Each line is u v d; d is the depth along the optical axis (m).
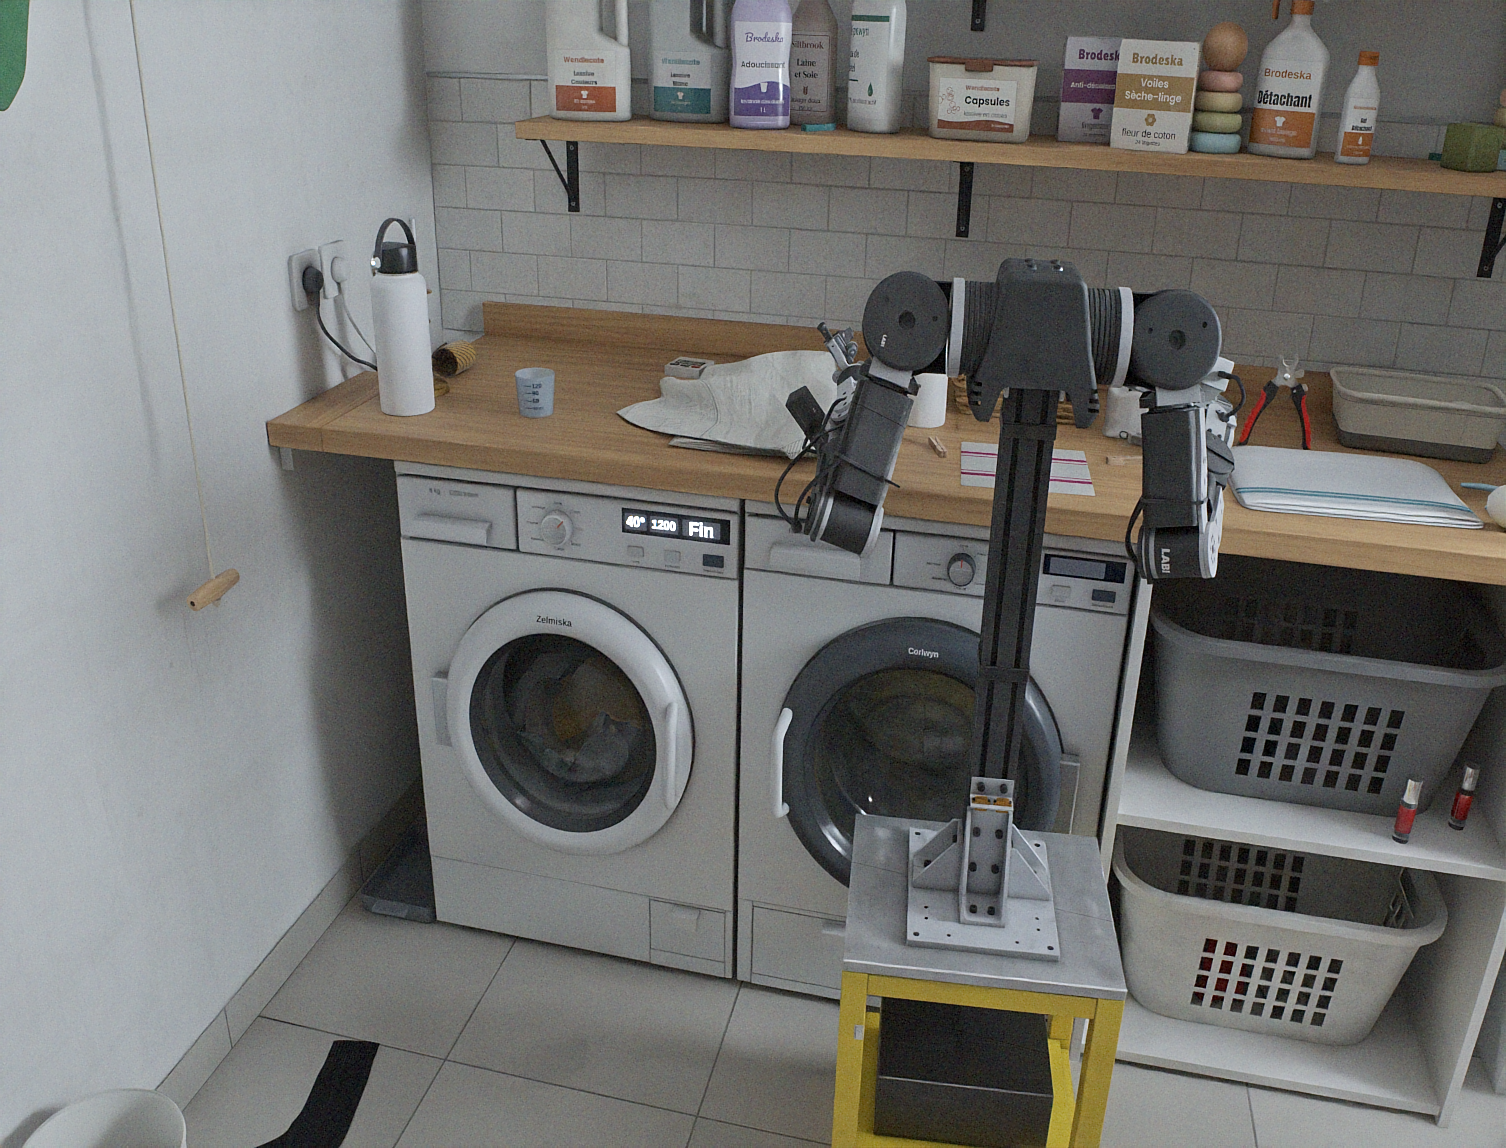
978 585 1.850
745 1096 2.016
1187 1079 2.064
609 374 2.293
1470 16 1.956
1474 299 2.098
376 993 2.201
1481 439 1.940
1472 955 1.916
